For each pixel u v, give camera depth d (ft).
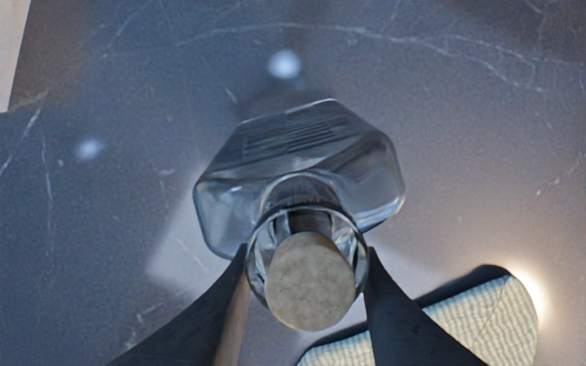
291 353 0.856
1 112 0.950
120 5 0.980
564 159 0.901
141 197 0.916
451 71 0.939
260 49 0.957
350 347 0.823
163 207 0.911
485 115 0.922
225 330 0.241
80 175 0.925
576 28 0.944
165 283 0.886
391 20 0.959
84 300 0.883
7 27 0.912
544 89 0.926
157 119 0.940
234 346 0.256
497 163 0.906
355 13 0.963
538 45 0.941
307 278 0.262
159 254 0.896
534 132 0.913
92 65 0.961
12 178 0.927
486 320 0.814
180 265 0.891
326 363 0.822
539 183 0.896
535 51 0.939
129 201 0.915
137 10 0.977
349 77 0.943
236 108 0.940
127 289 0.885
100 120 0.942
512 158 0.906
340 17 0.963
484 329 0.840
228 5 0.973
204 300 0.268
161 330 0.234
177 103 0.944
